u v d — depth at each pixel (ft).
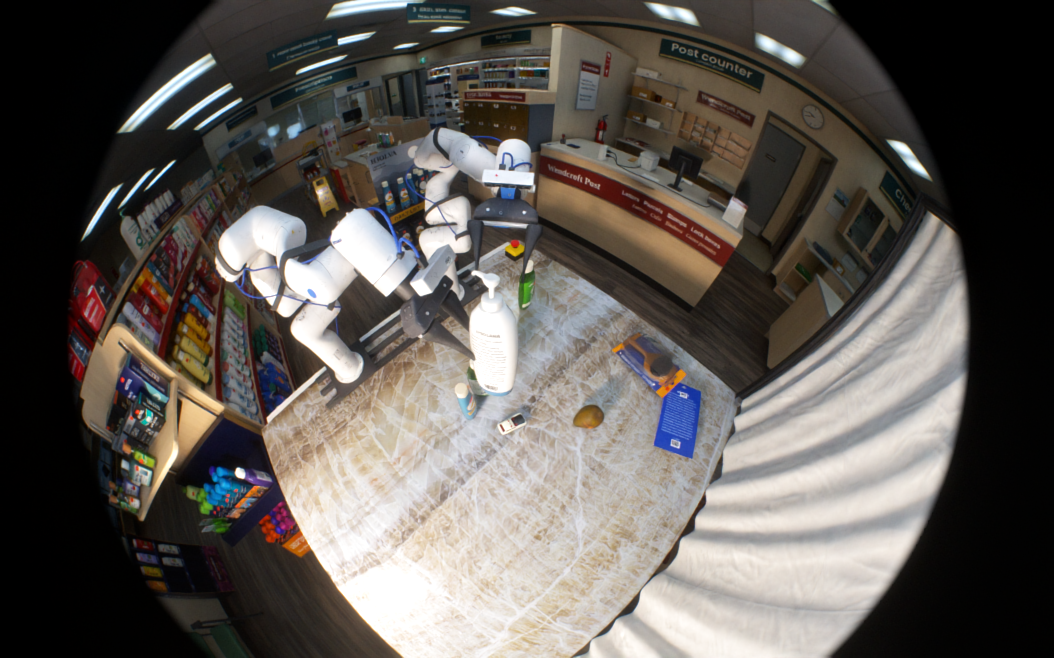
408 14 2.858
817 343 1.381
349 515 1.767
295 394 2.455
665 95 6.867
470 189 9.506
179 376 1.066
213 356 2.005
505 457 2.277
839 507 0.384
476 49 10.016
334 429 2.277
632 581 1.496
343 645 1.482
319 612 1.879
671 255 6.076
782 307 7.309
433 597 1.397
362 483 1.990
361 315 6.300
